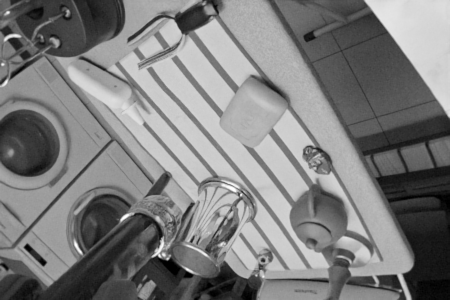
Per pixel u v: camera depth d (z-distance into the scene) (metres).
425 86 1.263
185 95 0.546
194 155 0.621
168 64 0.523
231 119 0.498
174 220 0.200
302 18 1.312
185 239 0.558
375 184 0.514
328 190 0.542
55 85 2.040
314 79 0.451
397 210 1.267
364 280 2.086
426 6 0.480
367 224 0.552
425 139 1.179
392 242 0.553
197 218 0.582
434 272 1.219
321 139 0.493
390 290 0.646
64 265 1.819
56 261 1.795
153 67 0.536
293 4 1.294
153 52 0.520
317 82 0.454
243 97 0.467
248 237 0.702
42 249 1.760
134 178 2.259
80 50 0.475
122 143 2.243
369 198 0.519
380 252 0.578
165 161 0.663
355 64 1.333
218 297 2.021
